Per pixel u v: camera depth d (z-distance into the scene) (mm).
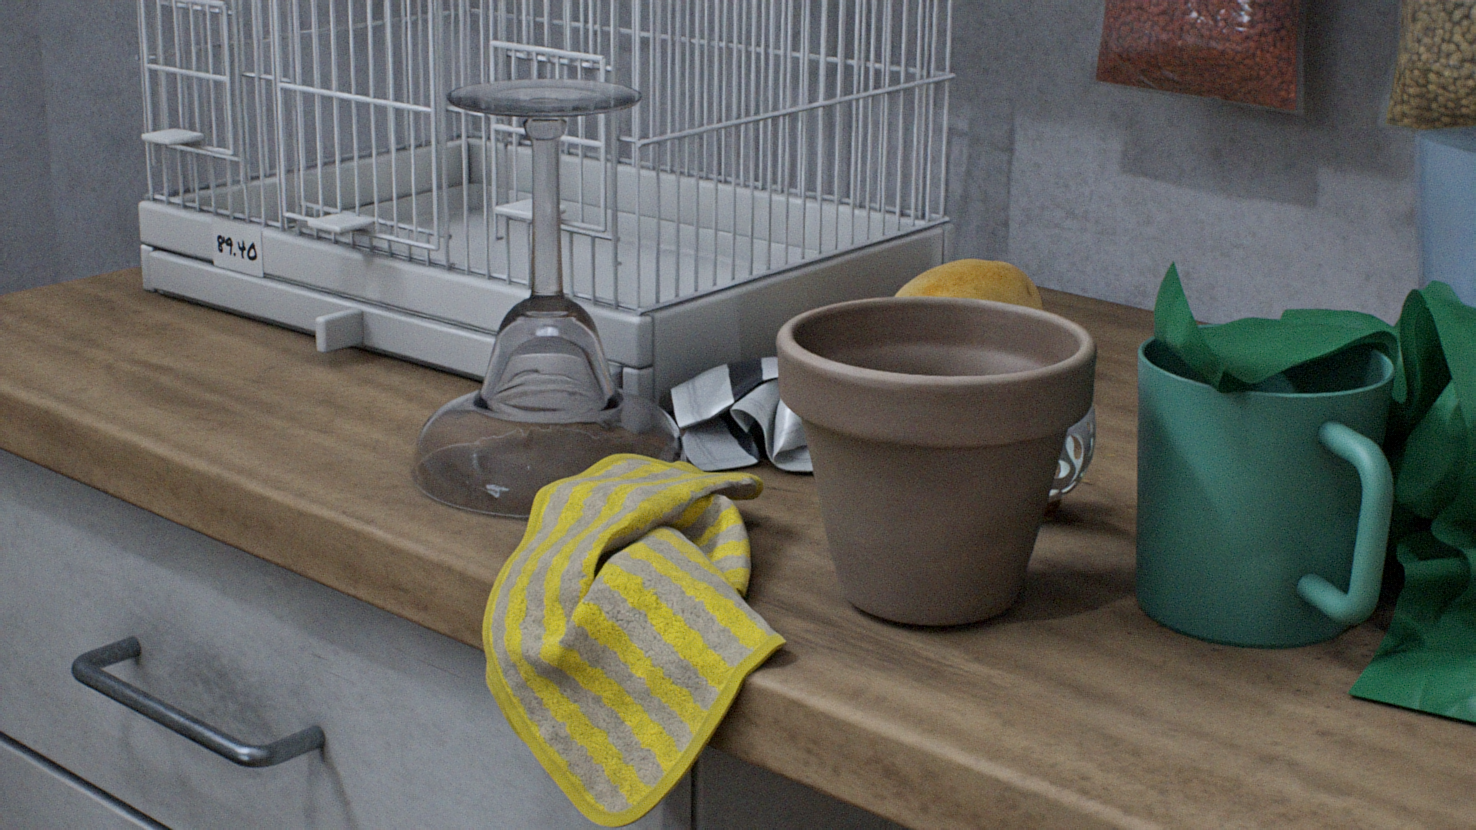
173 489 986
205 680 1042
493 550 875
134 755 1101
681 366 1038
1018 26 1261
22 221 1963
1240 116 1180
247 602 1003
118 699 1022
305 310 1147
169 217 1207
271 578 986
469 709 911
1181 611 802
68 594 1110
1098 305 1234
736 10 1025
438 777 936
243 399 1053
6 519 1135
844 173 1369
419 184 1371
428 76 1606
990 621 815
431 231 1090
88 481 1033
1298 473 769
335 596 956
